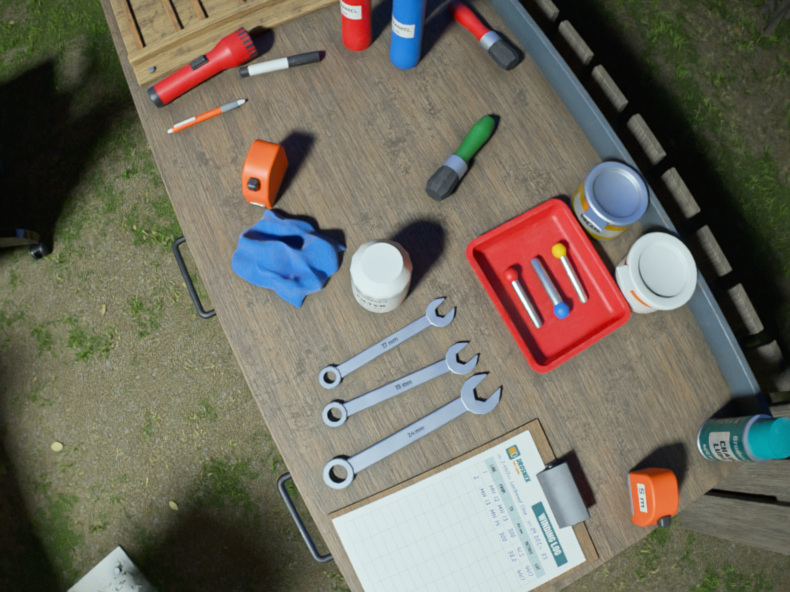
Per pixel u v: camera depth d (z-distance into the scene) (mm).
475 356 787
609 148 831
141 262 1573
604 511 748
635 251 751
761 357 853
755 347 862
